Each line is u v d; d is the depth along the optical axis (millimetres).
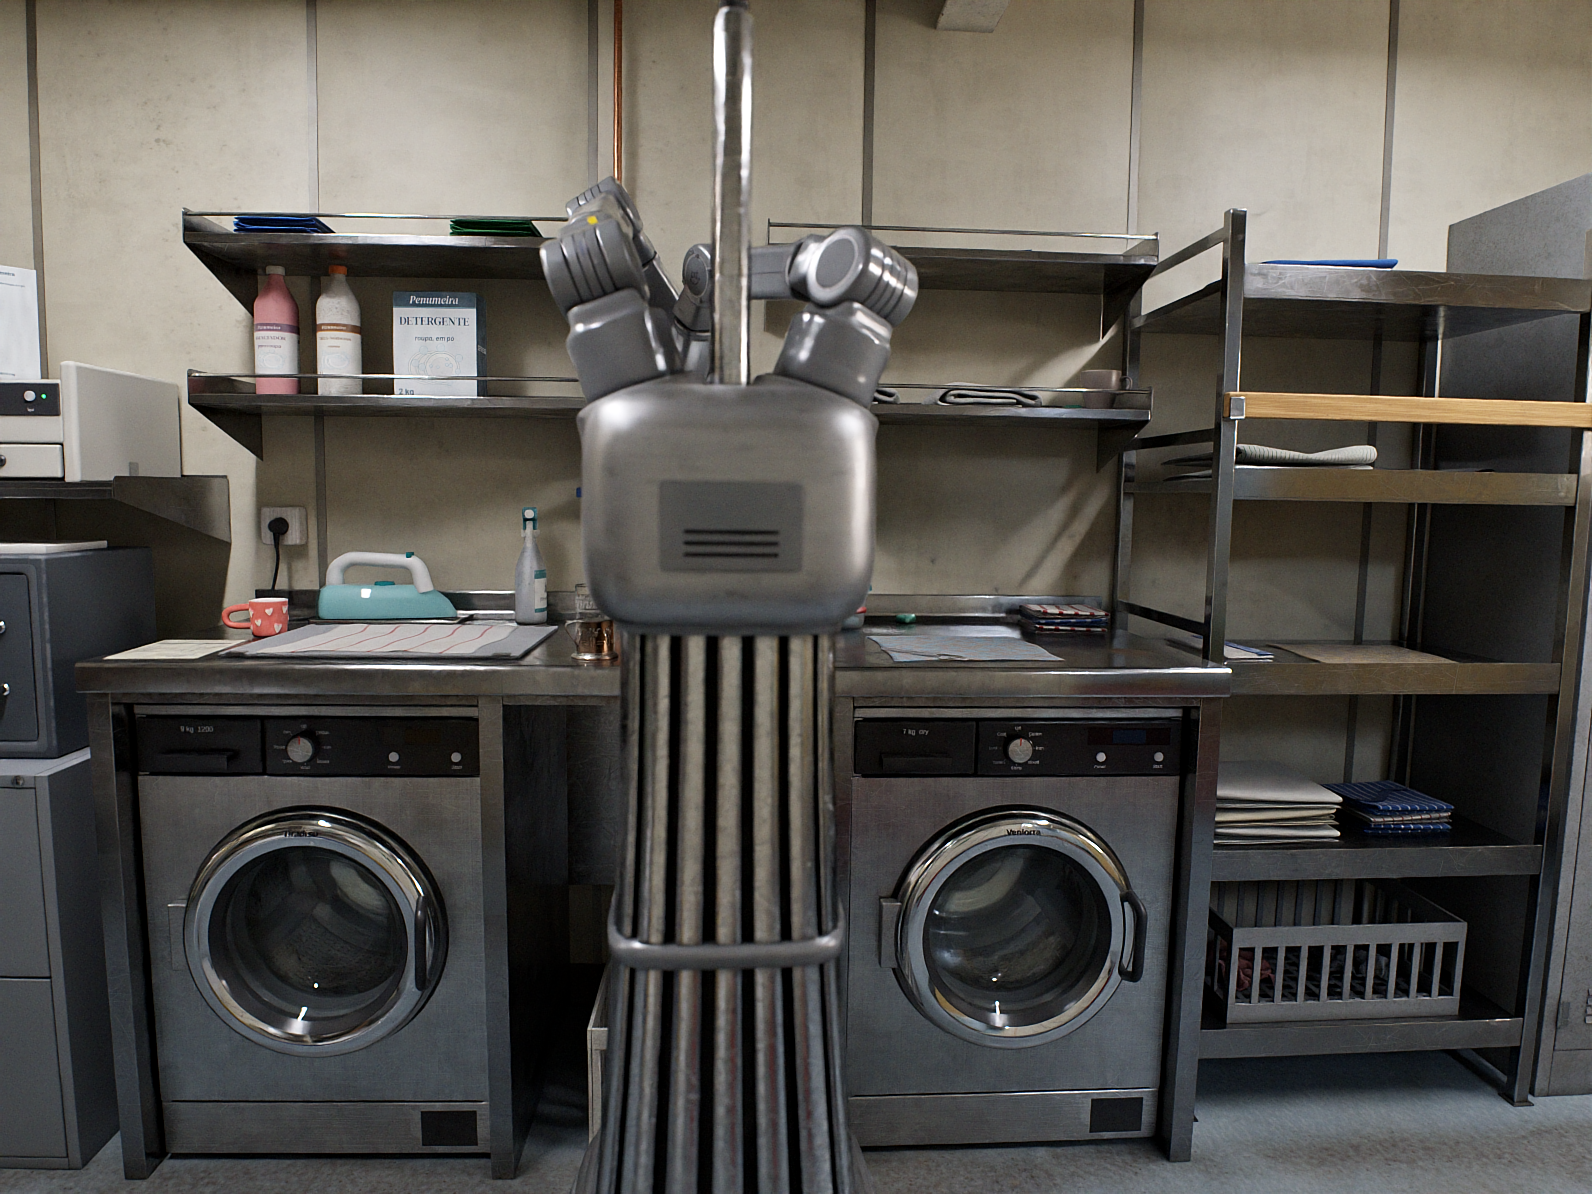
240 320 2178
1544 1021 1997
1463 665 1889
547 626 2054
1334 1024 2006
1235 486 1828
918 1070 1829
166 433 2120
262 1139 1777
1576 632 1892
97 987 1793
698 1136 1244
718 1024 1237
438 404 1926
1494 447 2159
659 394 1165
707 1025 1257
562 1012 2257
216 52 2117
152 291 2161
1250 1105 2000
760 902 1239
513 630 1989
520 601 2148
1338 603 2382
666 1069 1255
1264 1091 2048
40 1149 1729
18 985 1697
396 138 2157
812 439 1160
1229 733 2401
